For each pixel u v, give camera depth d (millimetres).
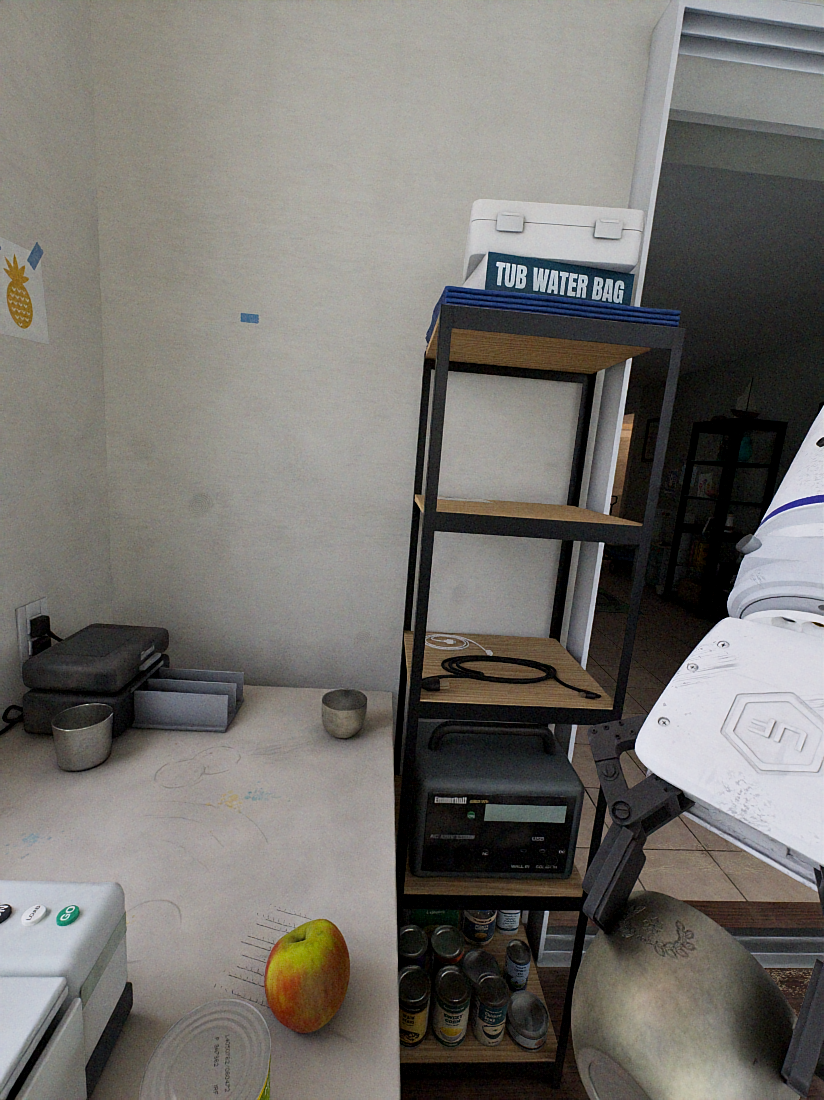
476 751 953
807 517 259
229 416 1038
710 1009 177
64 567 924
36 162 788
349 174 967
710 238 2463
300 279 997
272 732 835
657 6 943
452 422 1067
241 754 768
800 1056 157
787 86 1024
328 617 1133
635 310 732
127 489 1054
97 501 1016
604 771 248
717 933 198
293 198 969
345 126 951
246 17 909
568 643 1153
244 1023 325
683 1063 168
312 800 679
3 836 579
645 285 3130
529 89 957
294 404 1041
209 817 634
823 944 1327
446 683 835
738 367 4758
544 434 1083
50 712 758
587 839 1647
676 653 3482
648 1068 170
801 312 3391
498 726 948
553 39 944
